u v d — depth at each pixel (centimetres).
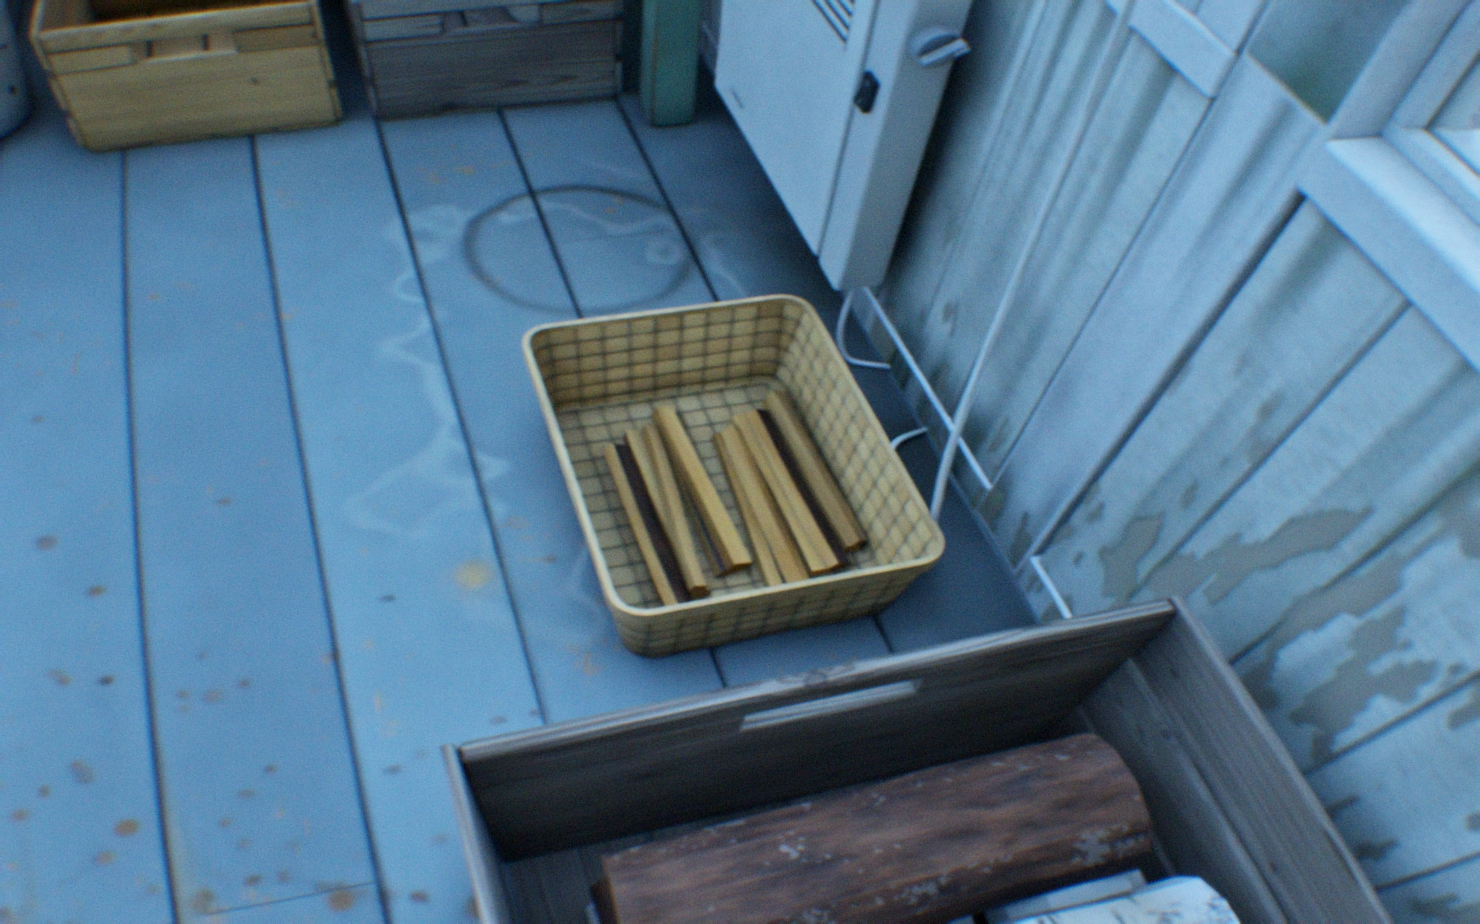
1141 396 83.5
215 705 95.6
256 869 87.3
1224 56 66.2
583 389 116.7
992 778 70.3
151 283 125.9
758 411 118.0
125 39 126.5
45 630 98.5
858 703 74.5
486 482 112.4
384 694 97.5
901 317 120.9
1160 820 82.5
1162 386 82.1
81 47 125.7
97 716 94.0
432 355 122.3
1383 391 62.6
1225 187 69.8
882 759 89.2
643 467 112.8
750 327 115.4
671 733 69.1
